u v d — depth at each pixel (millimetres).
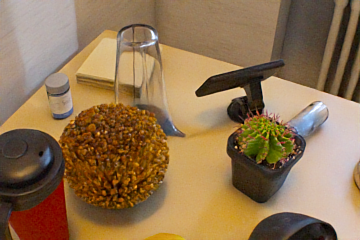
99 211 606
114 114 571
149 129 567
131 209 611
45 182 438
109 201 554
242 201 629
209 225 596
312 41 1343
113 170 541
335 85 1236
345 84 1381
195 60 884
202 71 857
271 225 492
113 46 867
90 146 538
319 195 639
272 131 579
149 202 622
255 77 705
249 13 1156
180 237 524
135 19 1173
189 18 1247
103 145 531
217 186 648
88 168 535
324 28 1298
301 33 1344
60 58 908
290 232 463
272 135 570
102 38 935
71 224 586
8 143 451
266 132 581
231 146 591
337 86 1237
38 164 438
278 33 1221
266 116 607
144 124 567
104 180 521
